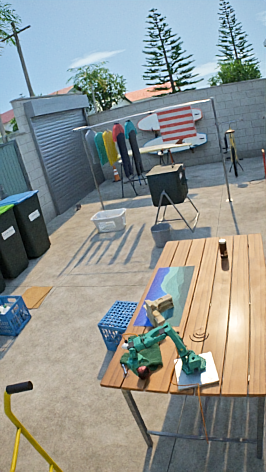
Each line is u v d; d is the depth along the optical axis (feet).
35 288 12.650
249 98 23.051
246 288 5.361
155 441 5.326
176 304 5.485
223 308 5.038
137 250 13.817
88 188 26.983
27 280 13.673
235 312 4.857
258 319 4.541
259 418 3.923
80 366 7.887
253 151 24.921
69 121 25.091
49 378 7.653
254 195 16.574
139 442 5.380
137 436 5.526
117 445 5.407
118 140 16.716
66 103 23.488
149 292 6.066
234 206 15.795
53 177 22.302
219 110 24.304
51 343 9.080
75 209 23.010
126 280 11.626
